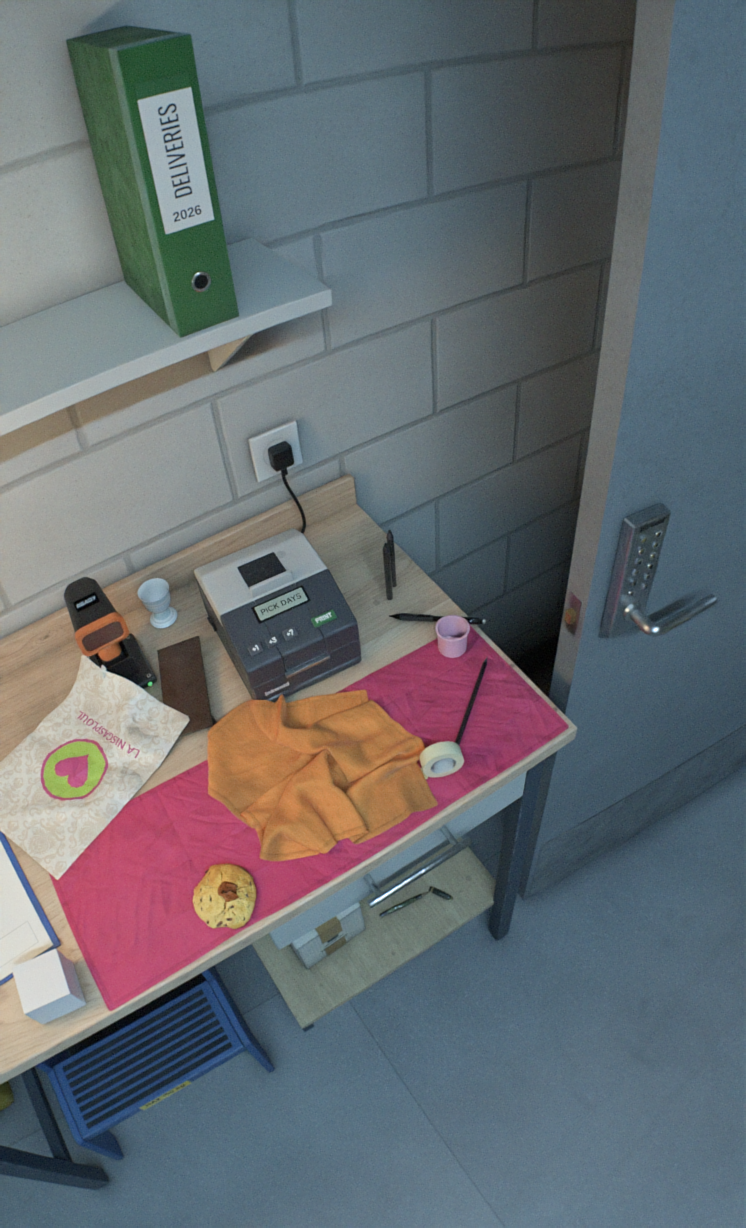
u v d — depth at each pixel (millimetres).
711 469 964
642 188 637
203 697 1114
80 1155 1439
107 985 857
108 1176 1412
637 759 1529
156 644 1211
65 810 1007
